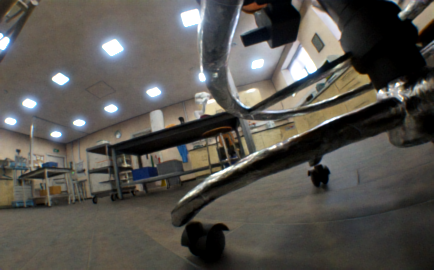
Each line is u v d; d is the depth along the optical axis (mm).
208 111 4872
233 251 191
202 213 467
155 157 7185
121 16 1876
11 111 2317
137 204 1067
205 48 75
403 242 60
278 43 398
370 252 79
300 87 165
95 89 3303
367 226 116
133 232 367
